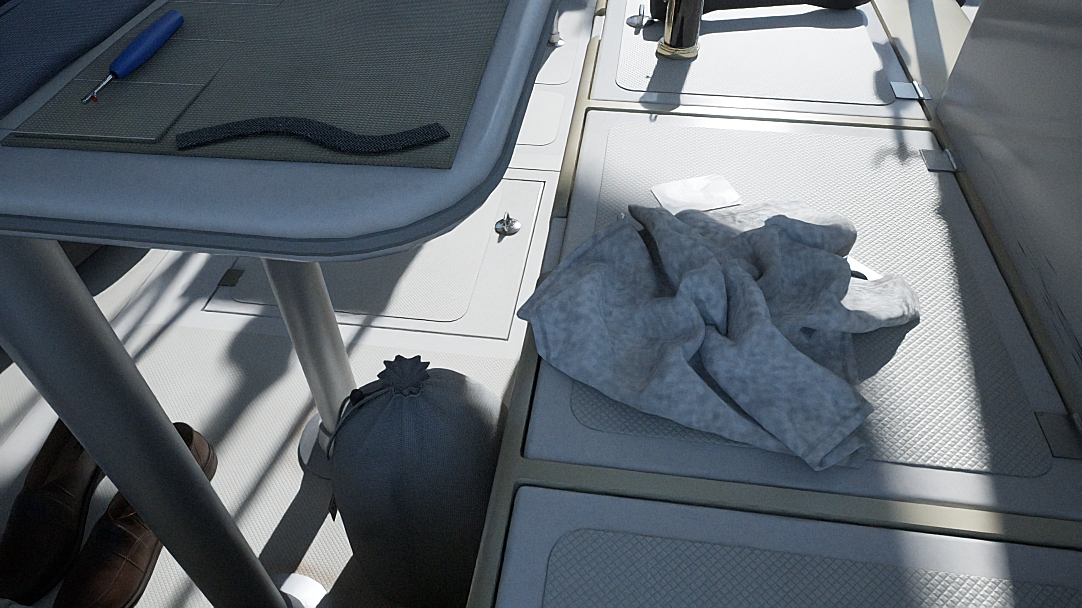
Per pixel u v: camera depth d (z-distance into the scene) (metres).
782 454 0.512
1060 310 0.579
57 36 0.382
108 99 0.330
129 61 0.340
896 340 0.589
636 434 0.525
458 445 0.680
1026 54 0.666
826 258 0.581
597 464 0.510
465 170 0.299
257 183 0.288
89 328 0.473
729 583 0.443
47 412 1.107
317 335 0.867
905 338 0.591
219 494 1.000
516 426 0.534
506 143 0.330
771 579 0.445
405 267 1.342
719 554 0.457
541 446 0.519
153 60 0.358
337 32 0.382
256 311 1.263
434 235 0.300
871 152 0.792
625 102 0.877
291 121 0.312
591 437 0.524
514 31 0.390
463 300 1.277
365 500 0.700
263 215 0.279
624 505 0.484
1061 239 0.587
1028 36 0.666
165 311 1.265
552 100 1.794
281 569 0.921
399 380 0.669
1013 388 0.552
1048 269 0.601
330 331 0.880
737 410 0.525
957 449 0.513
